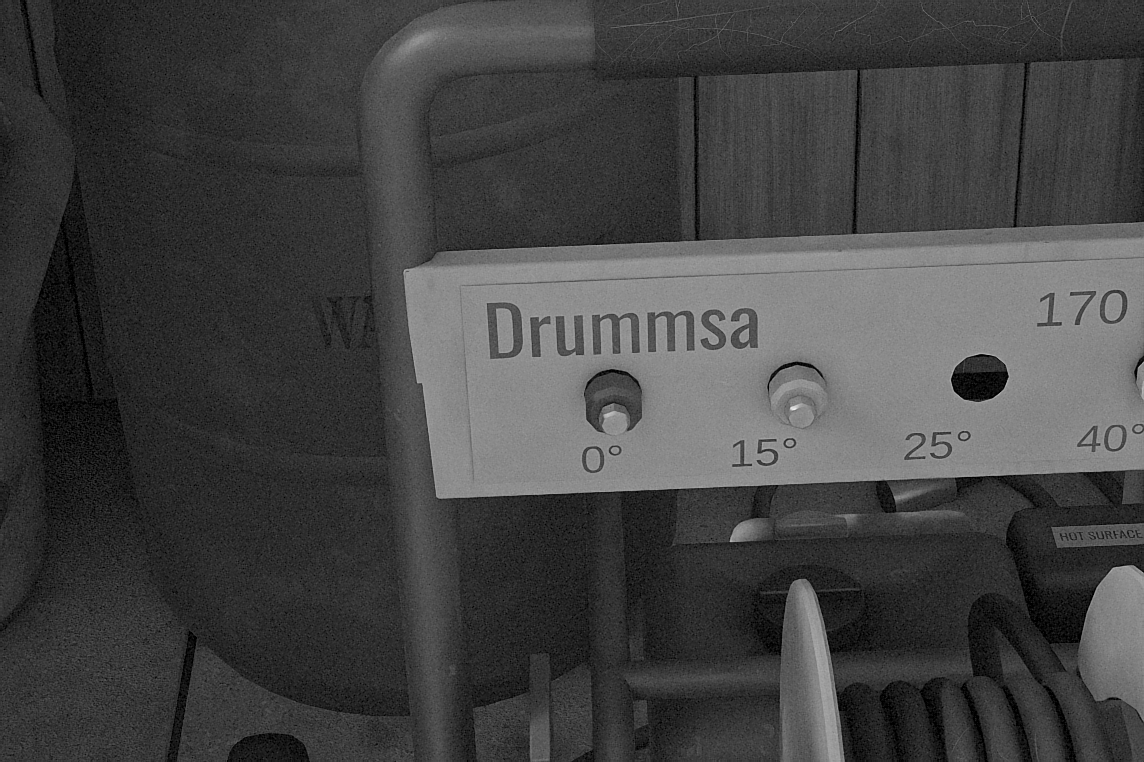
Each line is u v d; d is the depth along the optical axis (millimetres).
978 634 1085
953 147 2288
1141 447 924
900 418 915
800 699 933
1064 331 896
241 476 1901
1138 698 914
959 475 930
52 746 2030
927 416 915
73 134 1887
